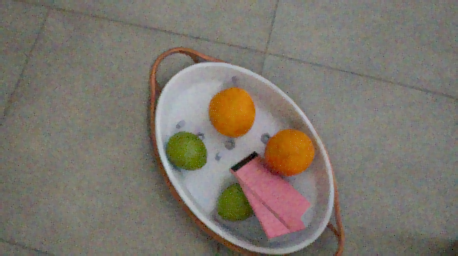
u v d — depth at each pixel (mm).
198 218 556
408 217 598
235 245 544
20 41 681
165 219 596
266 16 696
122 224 593
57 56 673
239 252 543
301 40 682
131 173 616
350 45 680
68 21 692
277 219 516
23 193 605
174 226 593
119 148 627
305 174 599
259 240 571
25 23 691
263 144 612
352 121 641
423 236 589
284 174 551
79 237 587
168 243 586
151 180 613
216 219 579
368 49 679
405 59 674
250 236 573
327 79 662
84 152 625
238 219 537
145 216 597
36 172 615
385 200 605
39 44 679
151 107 596
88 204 601
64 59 671
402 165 621
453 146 630
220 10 699
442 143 631
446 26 693
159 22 691
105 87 656
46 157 622
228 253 582
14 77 661
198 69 602
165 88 585
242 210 530
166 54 597
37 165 618
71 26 689
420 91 657
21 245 583
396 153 626
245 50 676
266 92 609
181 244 586
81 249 582
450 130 638
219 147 611
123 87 656
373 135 635
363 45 681
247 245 523
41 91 654
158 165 577
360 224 595
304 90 656
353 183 612
